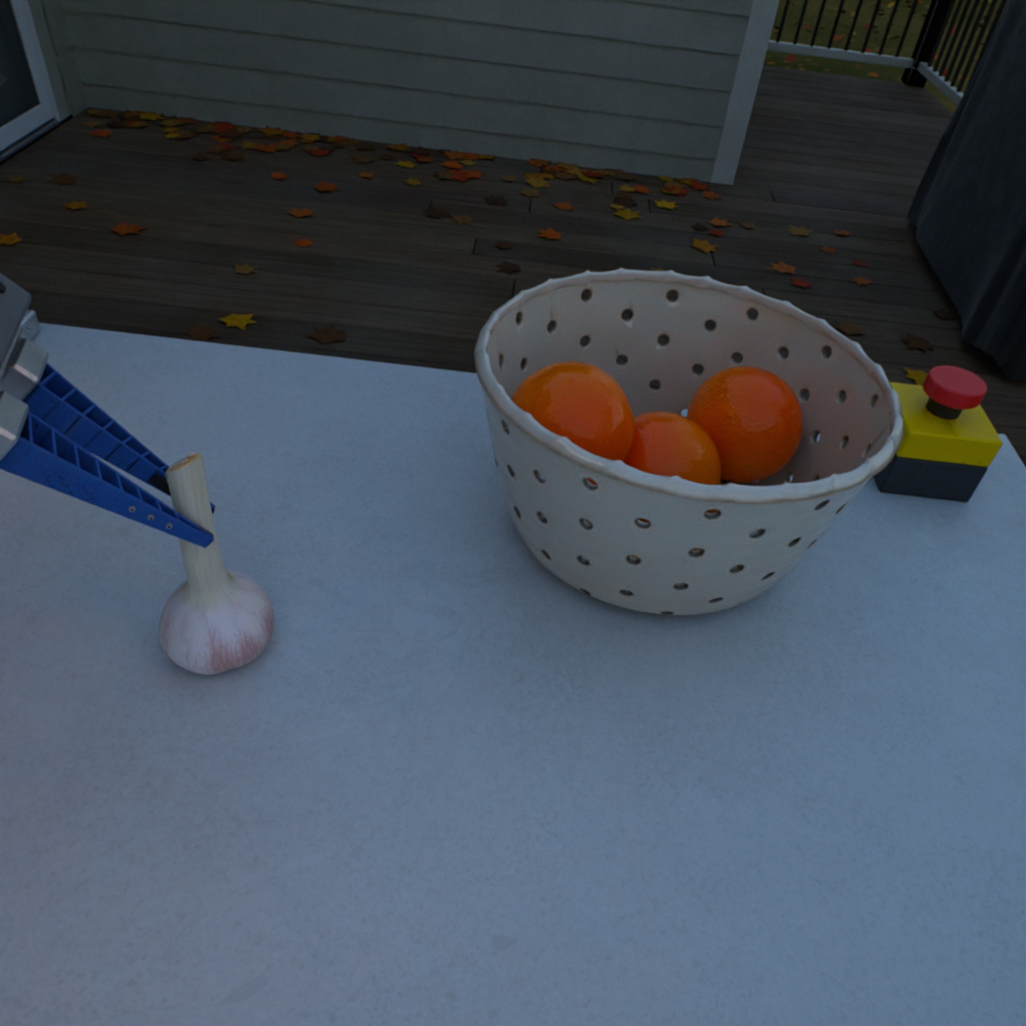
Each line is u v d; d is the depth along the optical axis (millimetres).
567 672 459
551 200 3227
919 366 2540
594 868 378
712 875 381
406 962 341
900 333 2689
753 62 3236
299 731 415
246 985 329
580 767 416
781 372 554
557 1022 330
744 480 535
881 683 476
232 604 419
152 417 589
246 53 3302
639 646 478
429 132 3473
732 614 504
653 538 418
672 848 389
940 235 2971
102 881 352
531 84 3330
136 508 358
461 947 347
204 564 401
